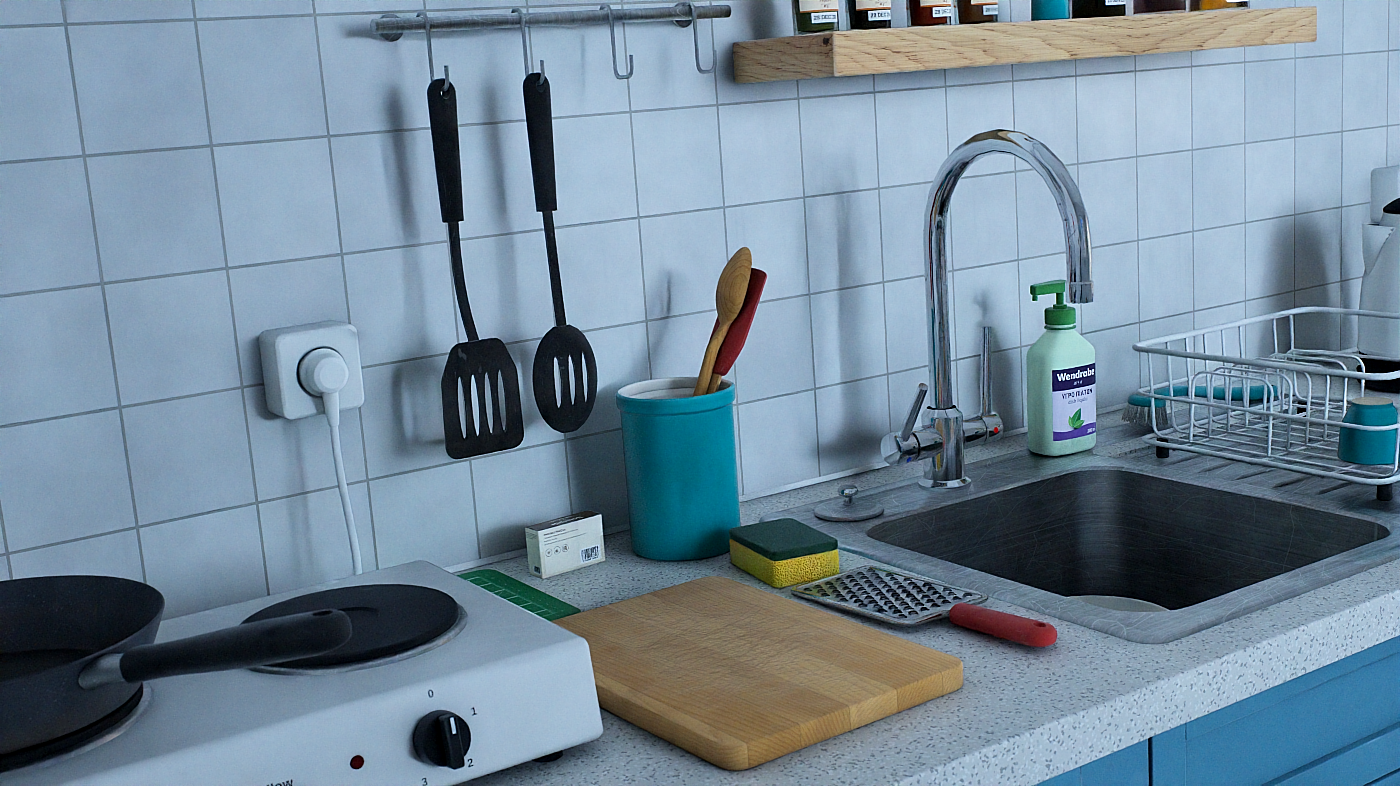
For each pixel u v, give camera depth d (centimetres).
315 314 136.3
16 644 104.6
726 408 144.5
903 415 174.9
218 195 130.5
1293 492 154.3
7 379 123.3
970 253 177.4
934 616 123.1
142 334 128.5
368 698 96.2
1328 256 213.4
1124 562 166.8
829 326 167.6
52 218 123.6
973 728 103.8
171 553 132.0
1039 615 124.1
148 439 129.8
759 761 100.3
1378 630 123.1
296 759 93.2
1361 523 143.3
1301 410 182.7
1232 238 202.0
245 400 133.9
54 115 122.8
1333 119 210.4
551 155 139.5
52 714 88.9
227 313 132.1
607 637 120.7
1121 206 190.0
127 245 127.0
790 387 165.7
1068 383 170.8
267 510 136.1
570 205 148.7
